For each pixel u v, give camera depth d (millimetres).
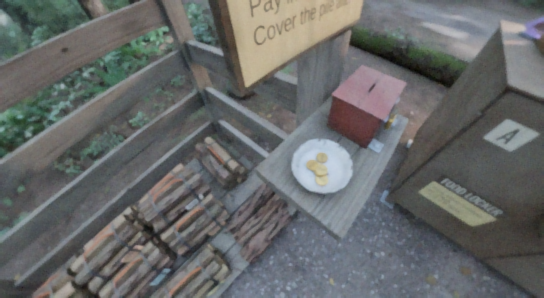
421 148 894
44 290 614
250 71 201
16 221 1156
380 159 333
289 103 591
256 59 198
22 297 738
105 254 712
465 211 675
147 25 688
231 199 1148
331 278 915
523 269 604
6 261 649
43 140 596
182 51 861
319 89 425
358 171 324
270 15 175
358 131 334
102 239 749
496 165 489
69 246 879
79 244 925
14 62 441
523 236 536
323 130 387
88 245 847
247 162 1301
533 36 491
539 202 444
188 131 1687
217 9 135
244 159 1318
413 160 918
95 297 721
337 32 301
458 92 763
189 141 1249
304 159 346
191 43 800
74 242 894
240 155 1342
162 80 878
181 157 1265
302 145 344
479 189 577
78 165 1473
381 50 2128
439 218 812
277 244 1059
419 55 1824
